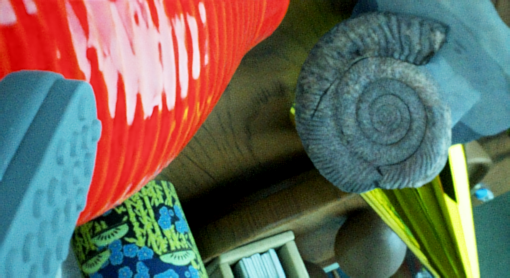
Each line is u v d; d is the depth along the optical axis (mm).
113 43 139
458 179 424
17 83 86
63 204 85
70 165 86
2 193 71
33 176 74
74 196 89
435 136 314
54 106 83
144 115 149
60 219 81
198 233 536
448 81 327
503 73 312
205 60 163
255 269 575
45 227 76
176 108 158
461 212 422
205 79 166
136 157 155
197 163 483
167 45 150
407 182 322
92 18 136
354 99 333
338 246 617
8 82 86
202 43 161
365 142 333
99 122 95
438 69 327
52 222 80
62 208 84
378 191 430
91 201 155
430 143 316
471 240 424
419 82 316
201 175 510
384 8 336
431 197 418
